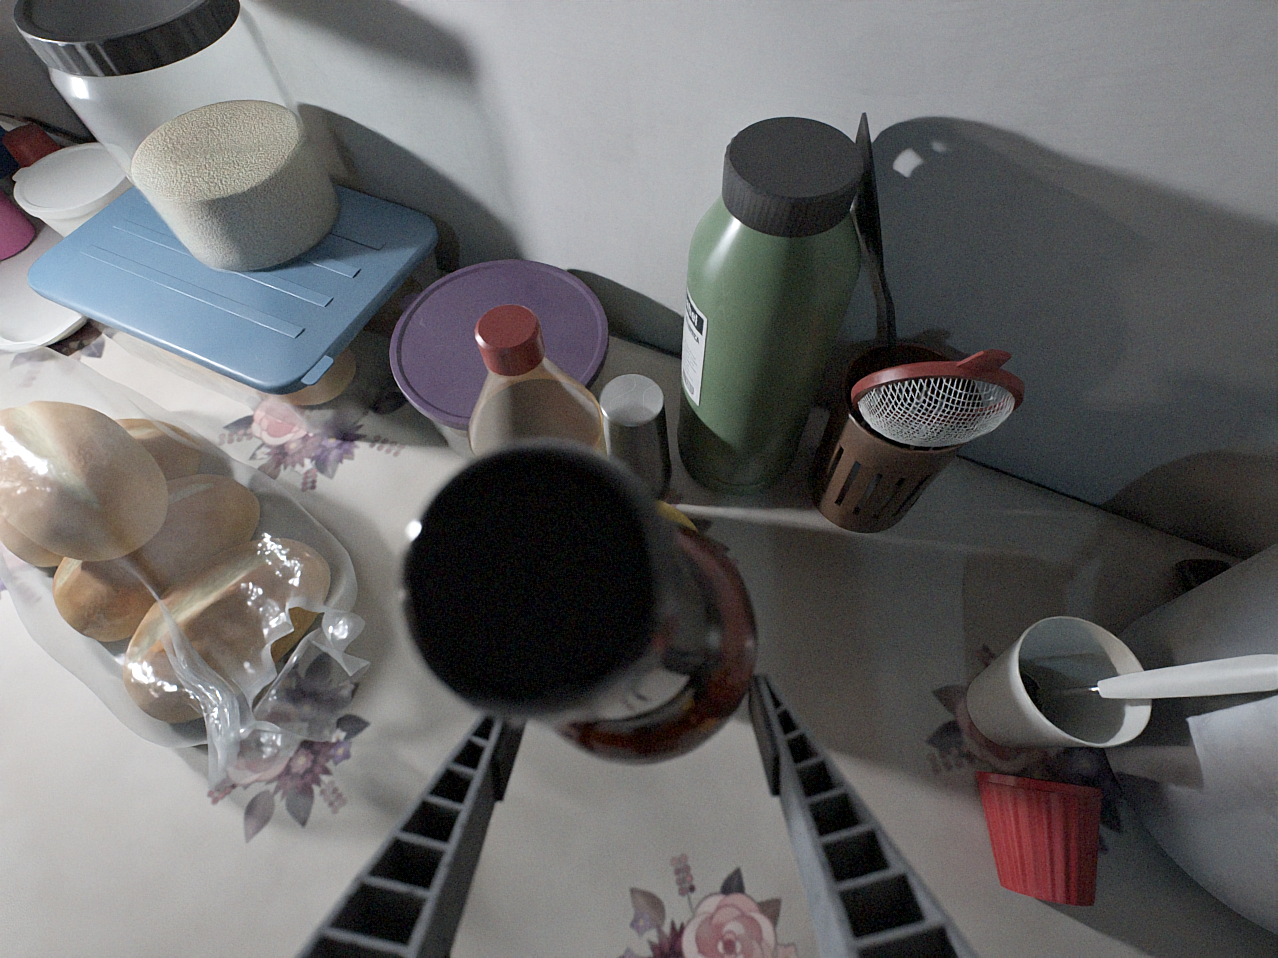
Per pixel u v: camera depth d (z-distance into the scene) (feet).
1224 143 1.064
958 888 1.412
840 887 0.336
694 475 1.909
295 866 1.458
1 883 1.453
